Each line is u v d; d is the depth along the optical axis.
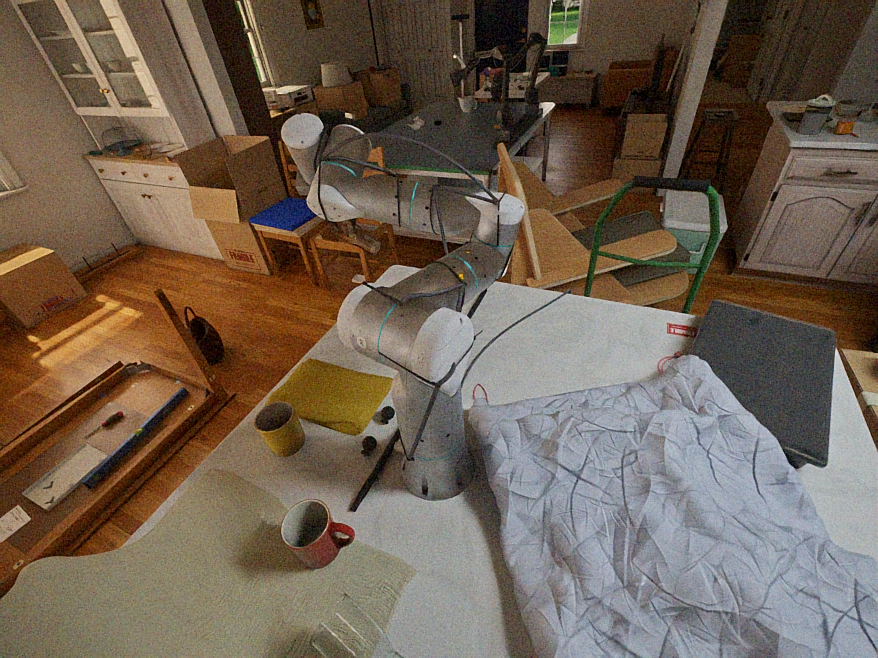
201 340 2.371
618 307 1.233
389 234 3.051
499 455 0.785
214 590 0.720
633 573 0.603
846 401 0.913
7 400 2.464
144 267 3.639
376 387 1.052
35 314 3.053
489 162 2.793
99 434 2.171
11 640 0.556
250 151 2.919
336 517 0.807
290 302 3.019
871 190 2.180
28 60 3.096
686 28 5.667
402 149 3.190
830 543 0.617
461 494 0.821
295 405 1.005
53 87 3.255
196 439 2.119
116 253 3.821
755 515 0.644
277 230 2.921
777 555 0.593
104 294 3.334
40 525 1.800
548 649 0.570
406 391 0.642
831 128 2.280
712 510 0.636
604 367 1.052
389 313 0.608
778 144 2.454
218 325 2.873
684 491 0.667
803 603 0.568
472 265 0.786
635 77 5.623
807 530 0.686
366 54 6.617
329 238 3.774
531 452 0.788
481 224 0.889
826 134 2.214
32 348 2.848
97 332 2.931
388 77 5.885
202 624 0.659
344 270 3.308
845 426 0.866
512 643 0.630
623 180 3.938
